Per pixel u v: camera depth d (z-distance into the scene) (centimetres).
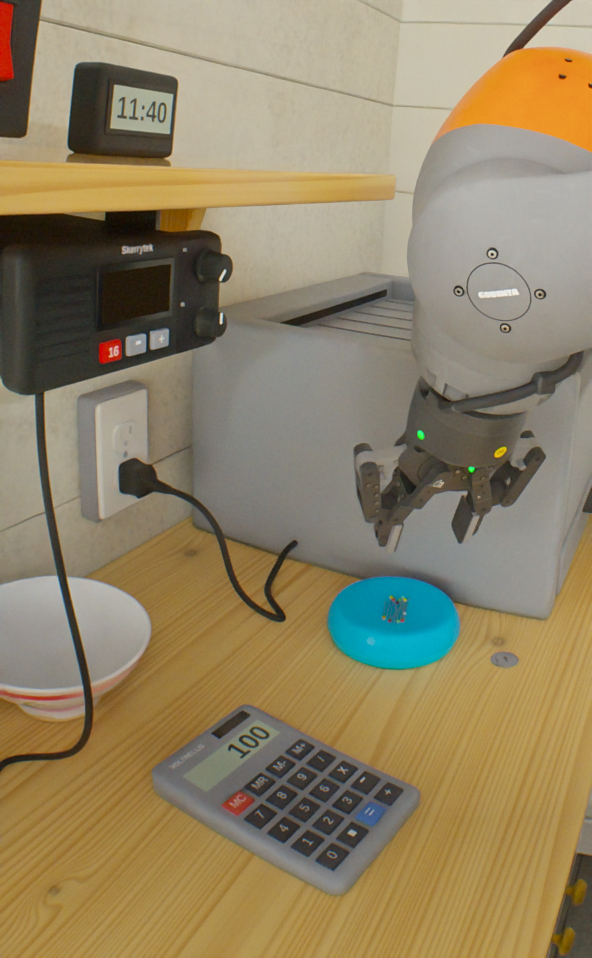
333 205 107.5
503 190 33.5
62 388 58.4
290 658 52.7
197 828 32.9
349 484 67.4
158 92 50.5
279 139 92.3
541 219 32.7
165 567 63.6
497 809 37.9
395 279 108.9
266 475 69.9
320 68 101.1
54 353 33.8
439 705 48.8
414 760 42.3
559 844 34.9
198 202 39.4
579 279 32.6
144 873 28.5
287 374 69.7
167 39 70.4
